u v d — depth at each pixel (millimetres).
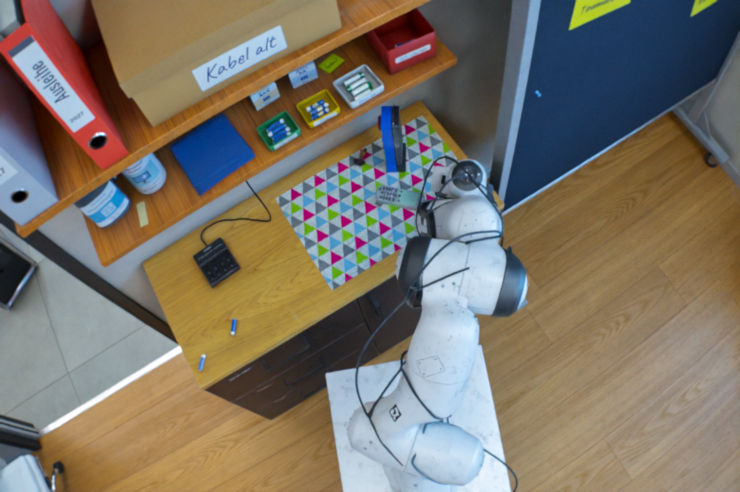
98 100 867
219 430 2248
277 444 2208
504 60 1849
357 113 1311
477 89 1910
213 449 2220
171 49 799
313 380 2019
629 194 2459
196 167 1278
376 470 1370
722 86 2185
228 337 1554
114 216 1239
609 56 1450
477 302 956
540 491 2042
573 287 2330
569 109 1589
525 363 2235
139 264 1666
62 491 2186
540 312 2306
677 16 1465
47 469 2228
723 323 2195
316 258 1615
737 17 1716
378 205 1654
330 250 1620
